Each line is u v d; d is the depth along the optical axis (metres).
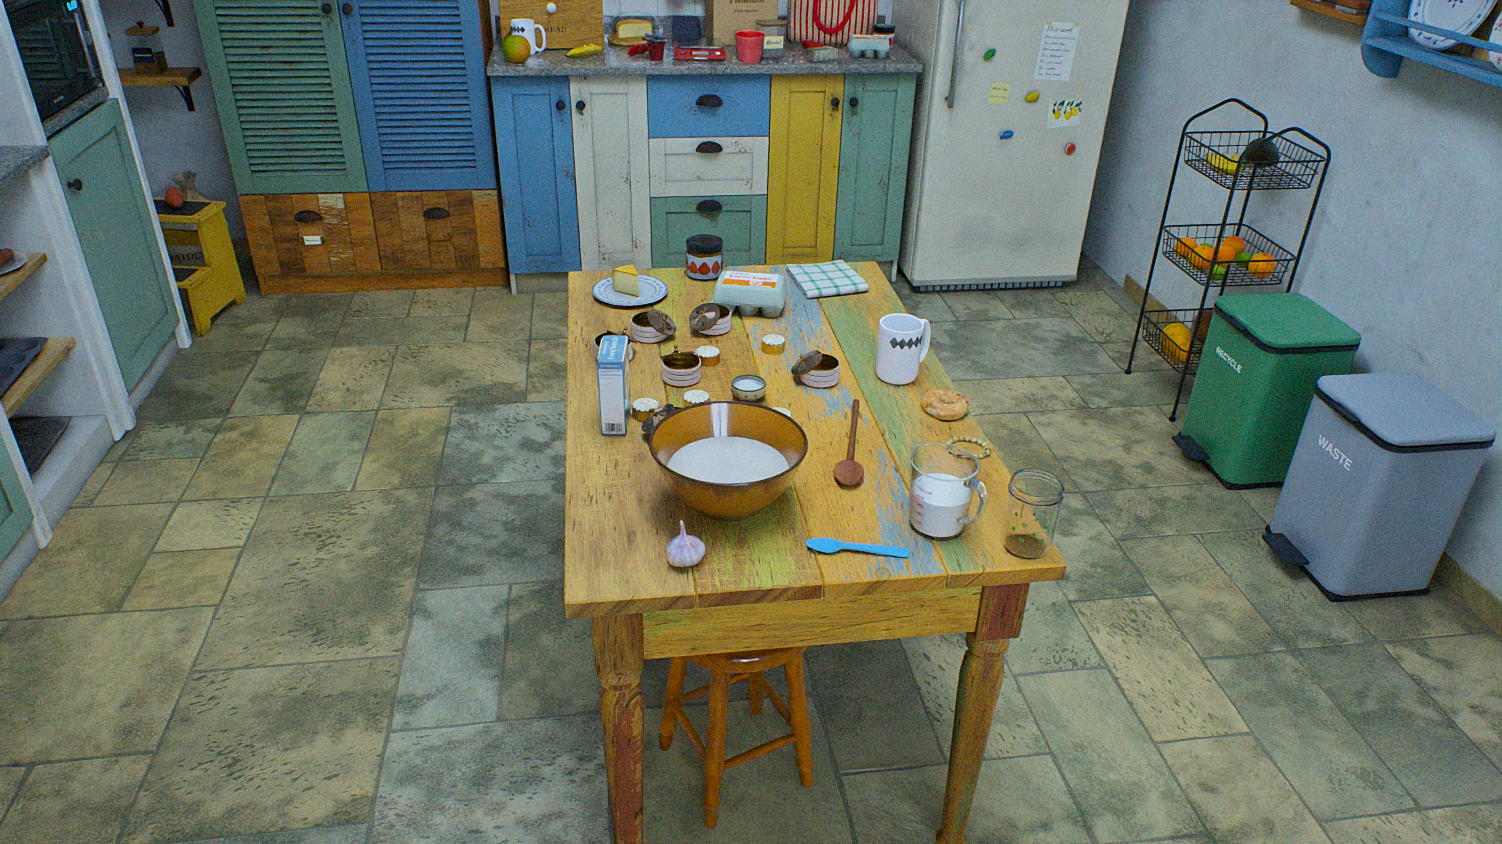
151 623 2.550
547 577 2.734
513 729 2.292
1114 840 2.085
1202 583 2.778
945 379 2.089
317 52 3.732
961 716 1.814
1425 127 2.791
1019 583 1.646
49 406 3.146
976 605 1.667
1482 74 2.450
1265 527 2.978
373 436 3.301
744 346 2.191
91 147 3.140
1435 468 2.530
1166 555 2.878
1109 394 3.650
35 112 2.816
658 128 3.960
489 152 3.993
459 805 2.118
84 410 3.168
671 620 1.592
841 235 4.287
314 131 3.868
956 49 3.774
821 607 1.622
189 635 2.518
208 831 2.052
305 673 2.420
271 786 2.147
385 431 3.328
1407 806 2.174
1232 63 3.614
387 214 4.057
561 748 2.250
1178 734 2.326
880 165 4.168
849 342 2.219
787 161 4.105
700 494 1.576
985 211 4.176
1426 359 2.830
